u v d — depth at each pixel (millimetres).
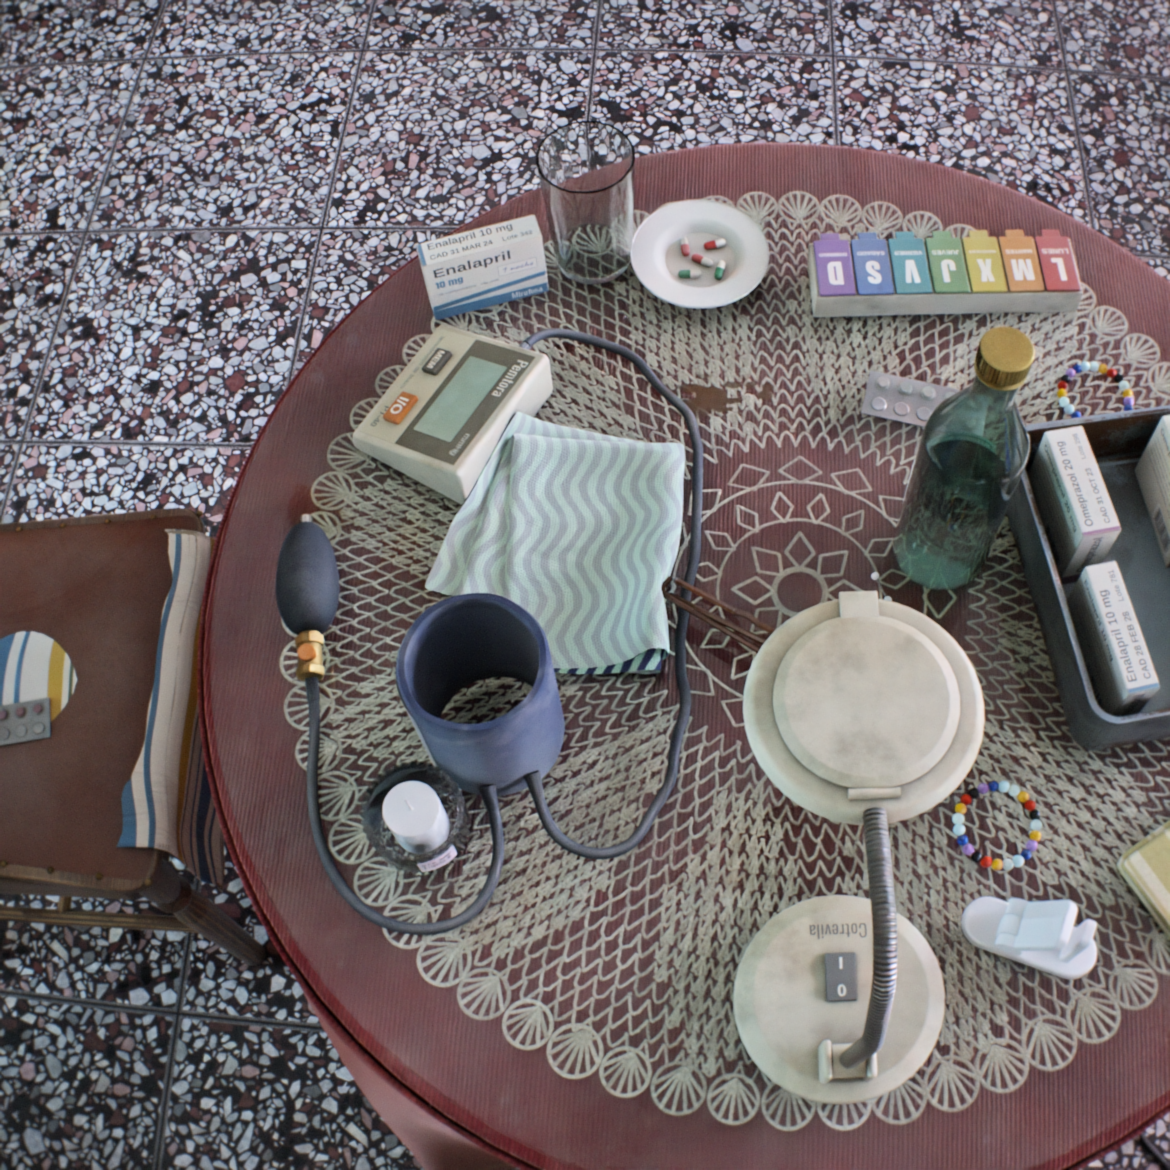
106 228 2235
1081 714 973
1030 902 927
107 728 1354
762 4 2386
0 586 1426
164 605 1421
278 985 1696
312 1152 1605
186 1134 1618
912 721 779
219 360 2105
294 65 2375
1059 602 982
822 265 1163
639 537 1074
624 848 982
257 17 2438
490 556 1086
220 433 2047
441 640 961
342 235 2198
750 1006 917
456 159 2255
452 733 894
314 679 1034
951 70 2301
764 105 2278
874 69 2307
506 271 1162
